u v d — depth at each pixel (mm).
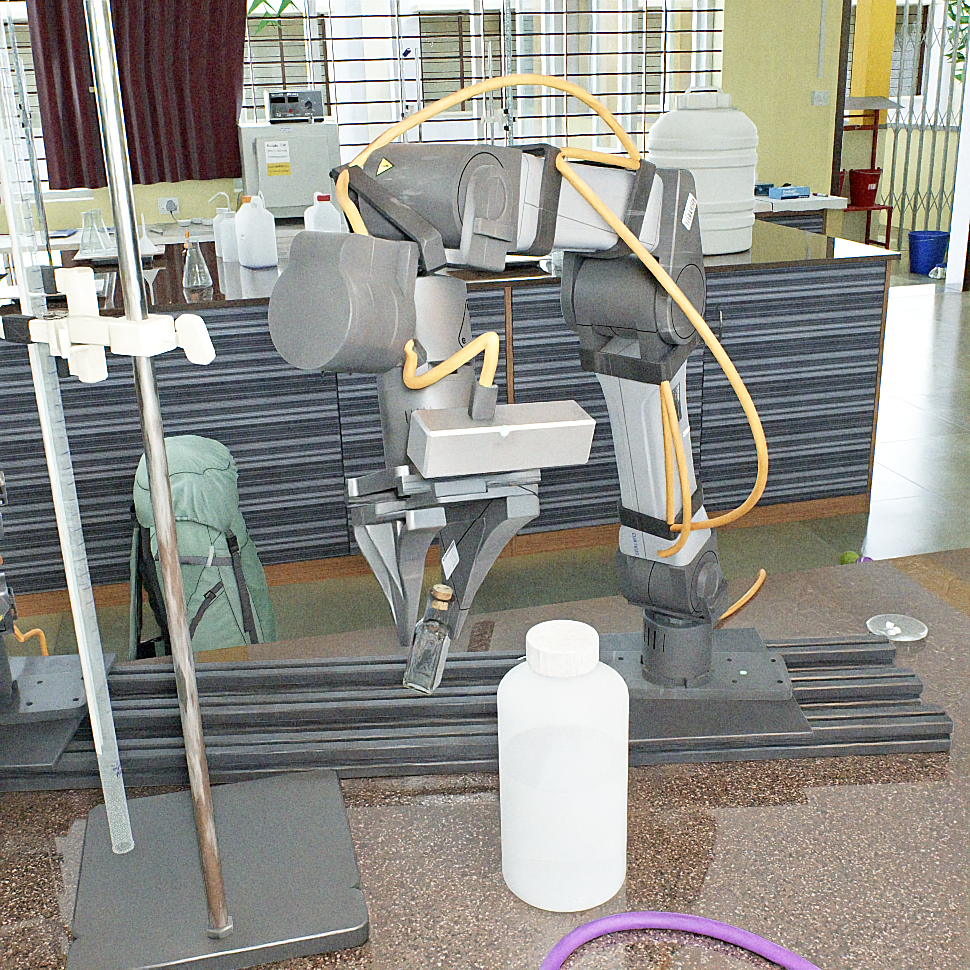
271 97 6051
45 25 5867
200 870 833
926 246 8444
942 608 1249
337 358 570
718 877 842
